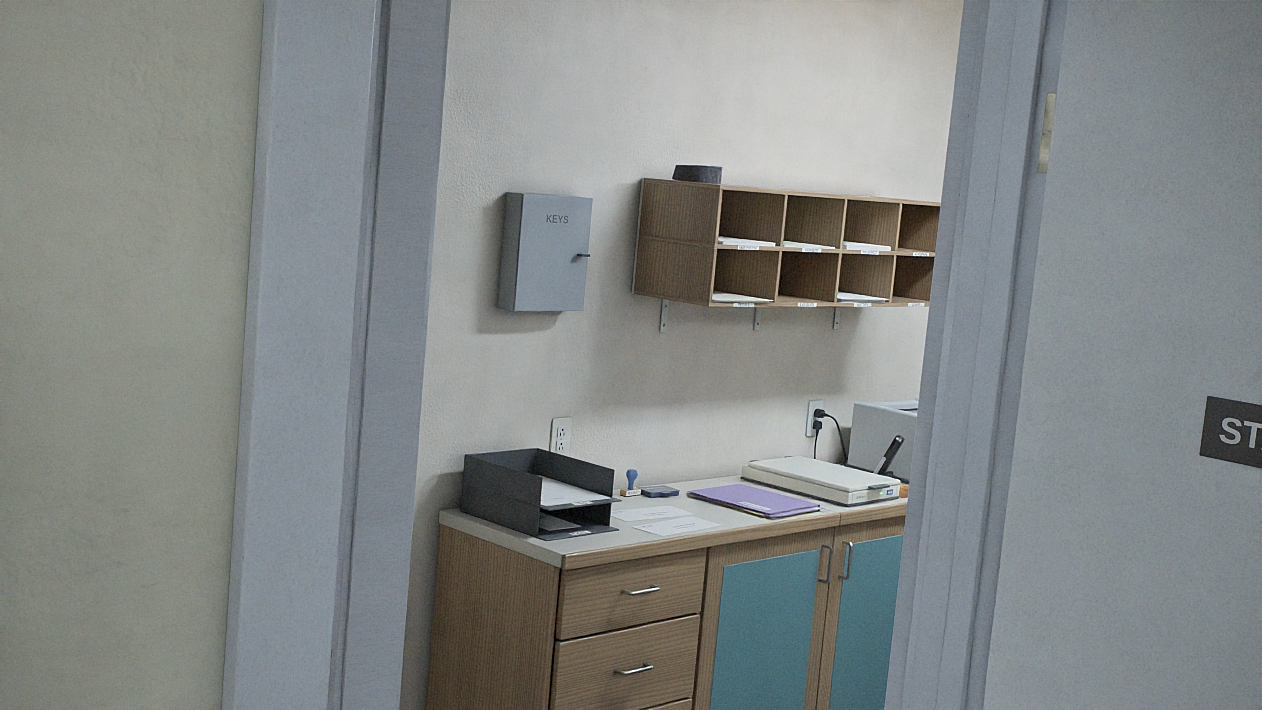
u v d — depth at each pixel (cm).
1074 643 163.8
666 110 431.2
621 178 423.0
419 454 388.2
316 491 105.0
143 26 93.4
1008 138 172.9
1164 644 156.3
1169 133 155.1
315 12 99.5
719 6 439.9
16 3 88.0
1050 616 165.9
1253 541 149.3
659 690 392.7
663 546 383.6
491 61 386.0
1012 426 174.5
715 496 433.1
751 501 430.7
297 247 101.1
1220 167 151.3
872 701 459.9
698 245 412.9
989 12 175.7
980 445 176.3
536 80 397.0
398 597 294.5
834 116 483.0
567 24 401.5
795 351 486.5
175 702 101.7
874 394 519.1
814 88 474.3
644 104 425.0
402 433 289.5
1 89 88.1
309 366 103.1
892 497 457.2
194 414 99.6
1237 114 149.9
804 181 477.4
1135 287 158.1
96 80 91.9
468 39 380.1
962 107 188.1
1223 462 151.4
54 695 95.7
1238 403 149.9
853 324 505.4
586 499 384.4
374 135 276.3
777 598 420.8
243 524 101.6
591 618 371.6
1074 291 163.2
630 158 424.3
